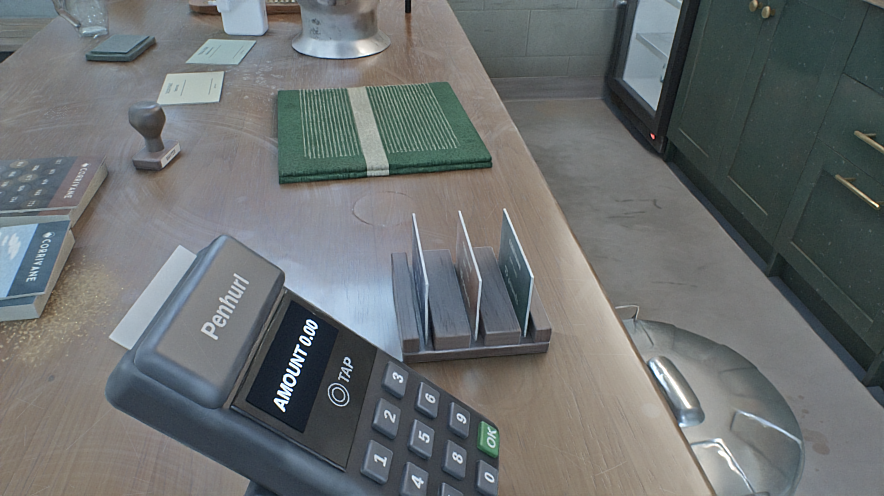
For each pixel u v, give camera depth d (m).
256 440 0.234
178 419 0.228
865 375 1.704
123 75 0.859
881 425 1.603
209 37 0.997
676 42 2.472
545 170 2.652
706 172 2.379
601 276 2.074
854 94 1.660
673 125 2.603
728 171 2.240
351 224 0.578
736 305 1.971
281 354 0.260
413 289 0.489
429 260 0.496
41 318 0.467
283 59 0.925
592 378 0.432
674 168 2.694
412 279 0.499
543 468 0.373
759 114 2.064
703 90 2.382
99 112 0.761
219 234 0.560
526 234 0.572
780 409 0.997
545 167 2.673
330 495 0.245
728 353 1.093
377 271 0.522
